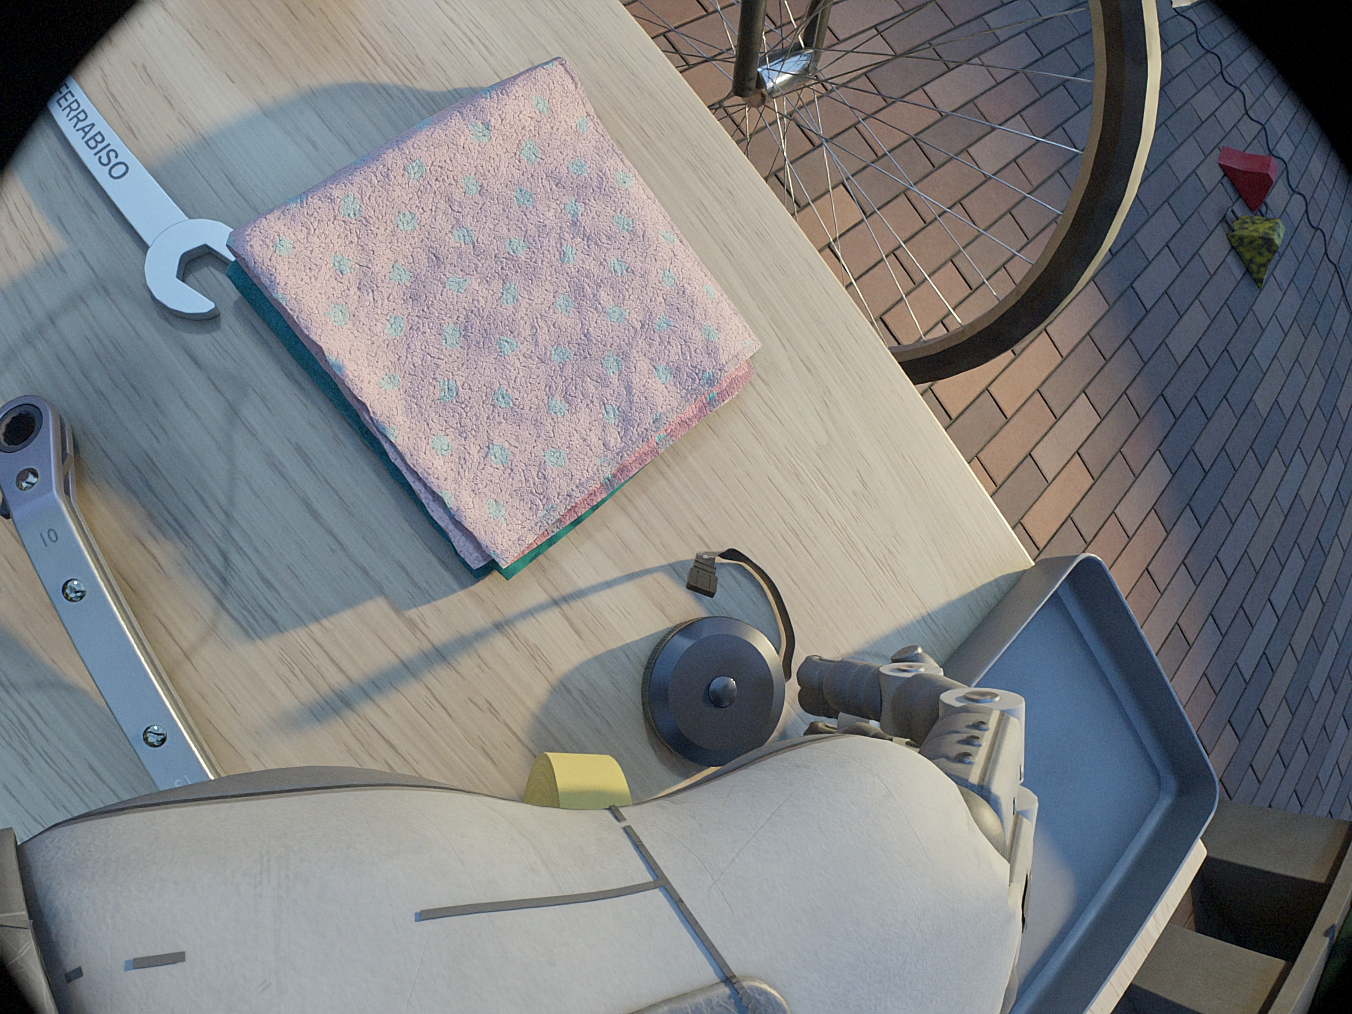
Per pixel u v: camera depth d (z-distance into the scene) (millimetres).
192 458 195
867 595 273
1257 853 1107
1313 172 1773
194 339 197
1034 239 1207
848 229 1062
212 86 202
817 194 1041
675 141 260
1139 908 287
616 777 176
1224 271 1442
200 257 199
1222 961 999
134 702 171
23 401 169
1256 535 1386
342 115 217
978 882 59
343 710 205
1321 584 1486
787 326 270
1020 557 303
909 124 1125
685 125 263
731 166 268
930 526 287
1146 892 292
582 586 233
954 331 669
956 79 1179
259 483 201
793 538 263
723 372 242
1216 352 1390
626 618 238
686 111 263
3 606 173
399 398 202
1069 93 1304
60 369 183
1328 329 1637
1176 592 1263
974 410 1111
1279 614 1399
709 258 261
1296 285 1586
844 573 270
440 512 206
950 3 1202
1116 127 419
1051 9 1323
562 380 222
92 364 186
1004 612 280
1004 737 88
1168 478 1281
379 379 200
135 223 188
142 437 190
